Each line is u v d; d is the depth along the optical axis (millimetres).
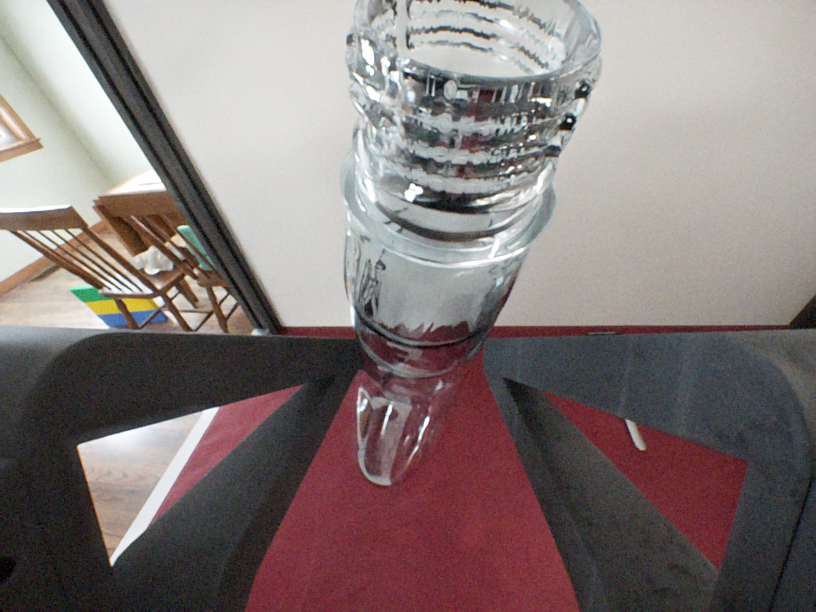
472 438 539
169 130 505
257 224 612
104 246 1273
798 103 400
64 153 3037
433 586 408
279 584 429
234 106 479
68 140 3070
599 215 523
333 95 455
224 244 615
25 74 2777
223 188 571
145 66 458
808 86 389
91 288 1902
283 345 59
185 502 54
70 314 2273
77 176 3136
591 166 476
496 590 398
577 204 516
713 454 476
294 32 413
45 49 2671
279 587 427
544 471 59
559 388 53
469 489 483
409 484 499
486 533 441
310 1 391
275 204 580
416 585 411
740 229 511
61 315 2278
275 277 697
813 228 497
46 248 1389
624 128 440
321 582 425
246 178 553
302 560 445
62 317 2258
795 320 605
